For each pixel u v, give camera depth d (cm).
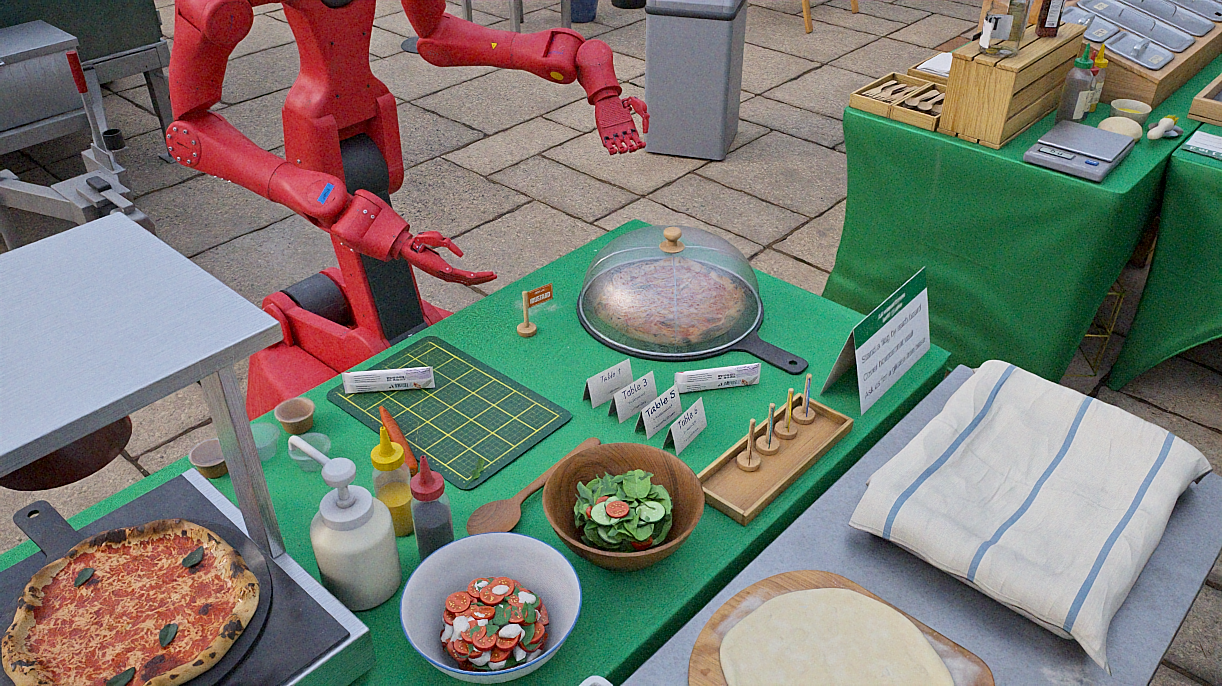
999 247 253.9
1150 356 271.4
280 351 237.8
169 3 606.5
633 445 141.2
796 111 457.7
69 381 85.7
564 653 122.3
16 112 326.7
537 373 169.6
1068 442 147.4
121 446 98.8
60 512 246.5
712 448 153.6
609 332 178.4
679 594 130.0
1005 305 261.1
